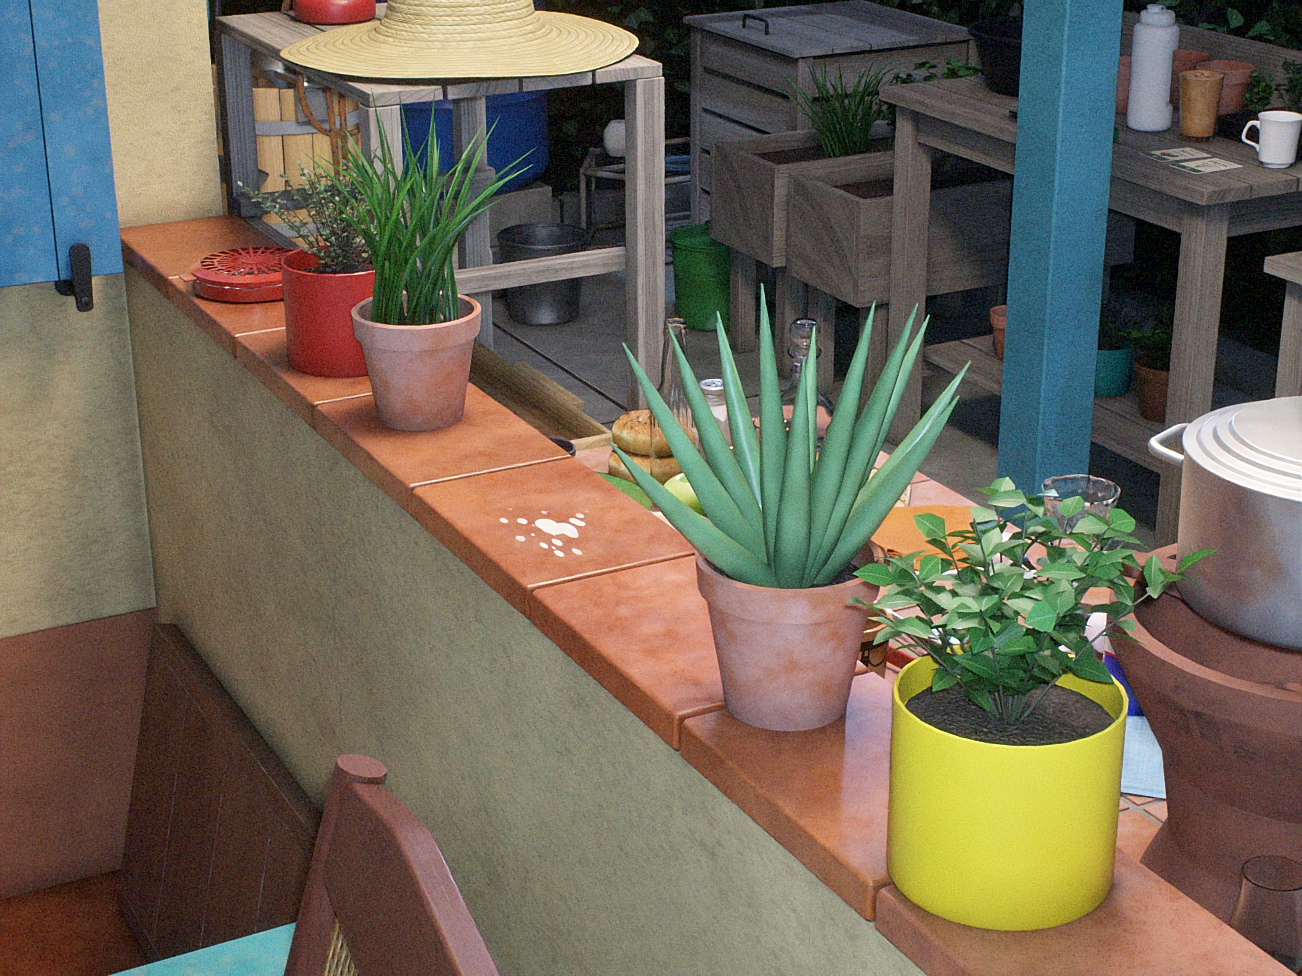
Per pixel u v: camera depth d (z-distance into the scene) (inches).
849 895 59.61
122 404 124.24
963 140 183.93
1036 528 57.35
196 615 120.85
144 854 125.26
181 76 119.67
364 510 91.95
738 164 214.58
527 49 108.34
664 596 75.51
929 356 197.97
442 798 89.67
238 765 112.16
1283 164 162.60
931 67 227.04
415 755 91.75
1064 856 55.79
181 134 120.72
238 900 111.70
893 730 57.39
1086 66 140.53
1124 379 186.72
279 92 150.15
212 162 122.07
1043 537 57.80
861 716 67.31
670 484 100.10
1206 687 64.28
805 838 61.27
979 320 235.88
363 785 58.90
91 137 114.91
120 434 124.77
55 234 115.84
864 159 213.02
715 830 67.49
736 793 64.59
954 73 222.16
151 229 120.29
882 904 58.10
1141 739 82.11
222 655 117.35
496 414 92.58
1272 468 63.91
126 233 119.54
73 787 130.47
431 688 88.46
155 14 117.90
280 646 107.02
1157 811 77.56
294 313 96.78
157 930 122.90
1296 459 63.89
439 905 51.78
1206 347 162.78
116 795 131.98
